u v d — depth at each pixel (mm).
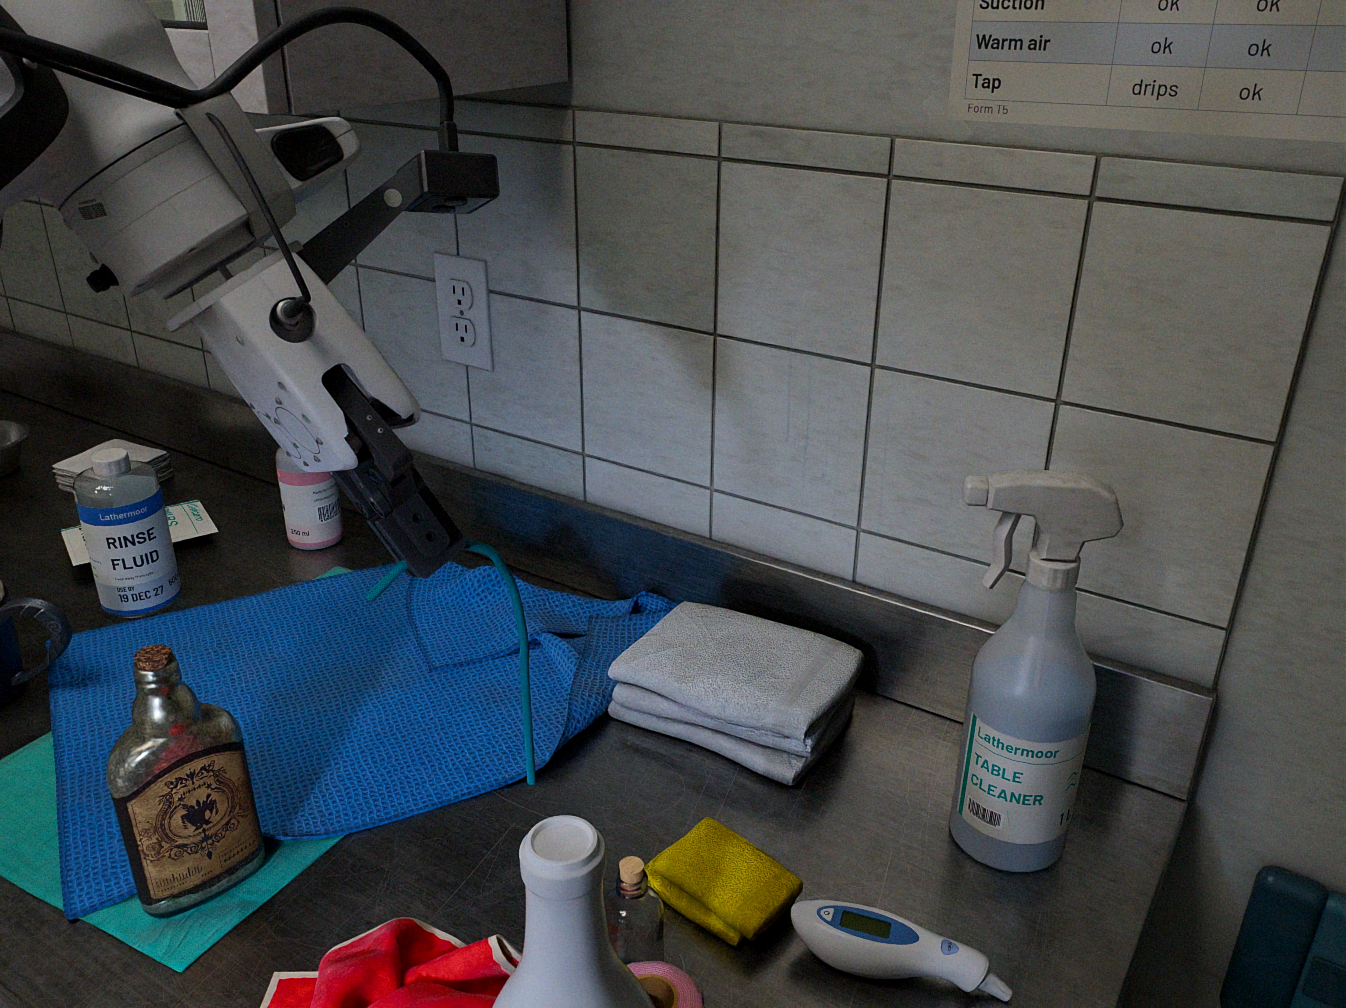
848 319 918
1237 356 769
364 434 530
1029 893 805
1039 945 763
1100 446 843
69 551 1230
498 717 983
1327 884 879
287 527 1264
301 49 746
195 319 537
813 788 906
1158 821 874
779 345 963
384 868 823
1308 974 889
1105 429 837
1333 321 736
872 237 881
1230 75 717
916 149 838
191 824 751
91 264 1494
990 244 833
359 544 1279
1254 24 700
